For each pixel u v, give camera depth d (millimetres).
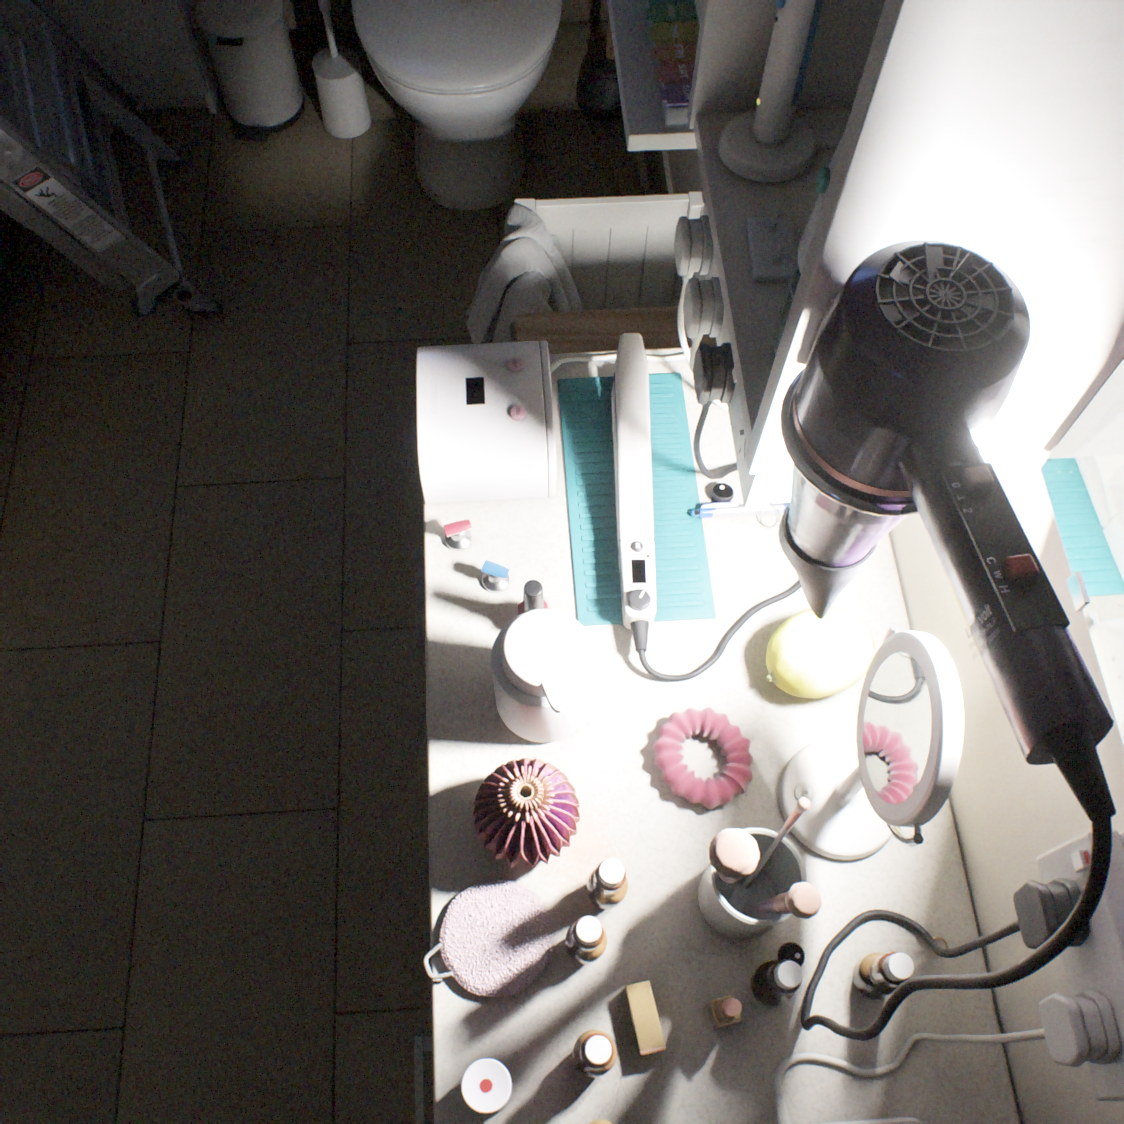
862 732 794
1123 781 653
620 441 1004
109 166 2127
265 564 1900
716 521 1033
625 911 875
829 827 890
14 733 1761
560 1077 821
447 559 1013
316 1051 1558
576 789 919
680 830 904
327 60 2226
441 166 2196
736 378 746
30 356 2092
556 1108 812
